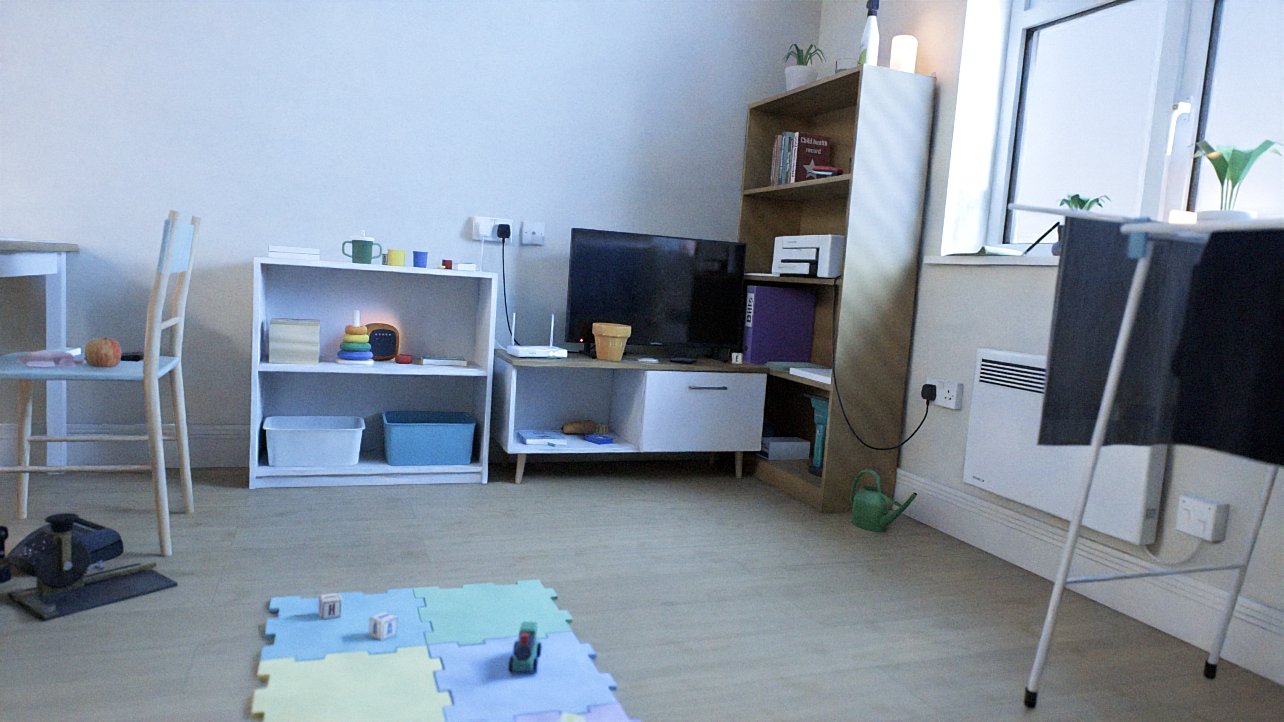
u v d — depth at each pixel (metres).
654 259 3.161
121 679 1.443
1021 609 2.072
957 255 2.638
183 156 2.743
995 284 2.551
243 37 2.763
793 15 3.468
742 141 3.455
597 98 3.214
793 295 3.380
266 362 2.688
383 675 1.501
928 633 1.884
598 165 3.248
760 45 3.431
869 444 2.872
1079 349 1.585
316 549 2.145
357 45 2.889
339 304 2.941
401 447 2.818
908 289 2.851
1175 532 1.992
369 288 2.971
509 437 2.864
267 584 1.898
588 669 1.579
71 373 1.903
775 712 1.487
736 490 3.063
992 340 2.556
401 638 1.653
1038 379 2.281
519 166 3.139
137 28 2.654
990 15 2.737
